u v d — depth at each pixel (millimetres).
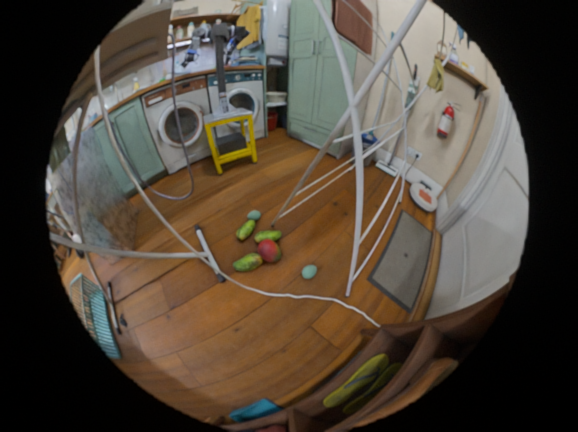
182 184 1033
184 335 310
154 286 436
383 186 1089
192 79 774
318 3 83
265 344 357
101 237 308
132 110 530
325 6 427
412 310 383
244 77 1072
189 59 483
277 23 812
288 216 843
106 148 466
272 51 1091
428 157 913
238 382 195
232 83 1045
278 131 1910
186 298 448
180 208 843
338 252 676
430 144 844
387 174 1238
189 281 513
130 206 675
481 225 254
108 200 411
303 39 818
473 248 262
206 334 347
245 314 448
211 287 515
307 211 874
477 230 279
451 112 481
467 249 314
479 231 258
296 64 1065
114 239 392
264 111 1484
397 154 1184
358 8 176
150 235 652
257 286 547
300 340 375
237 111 931
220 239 707
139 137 703
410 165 1107
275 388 191
